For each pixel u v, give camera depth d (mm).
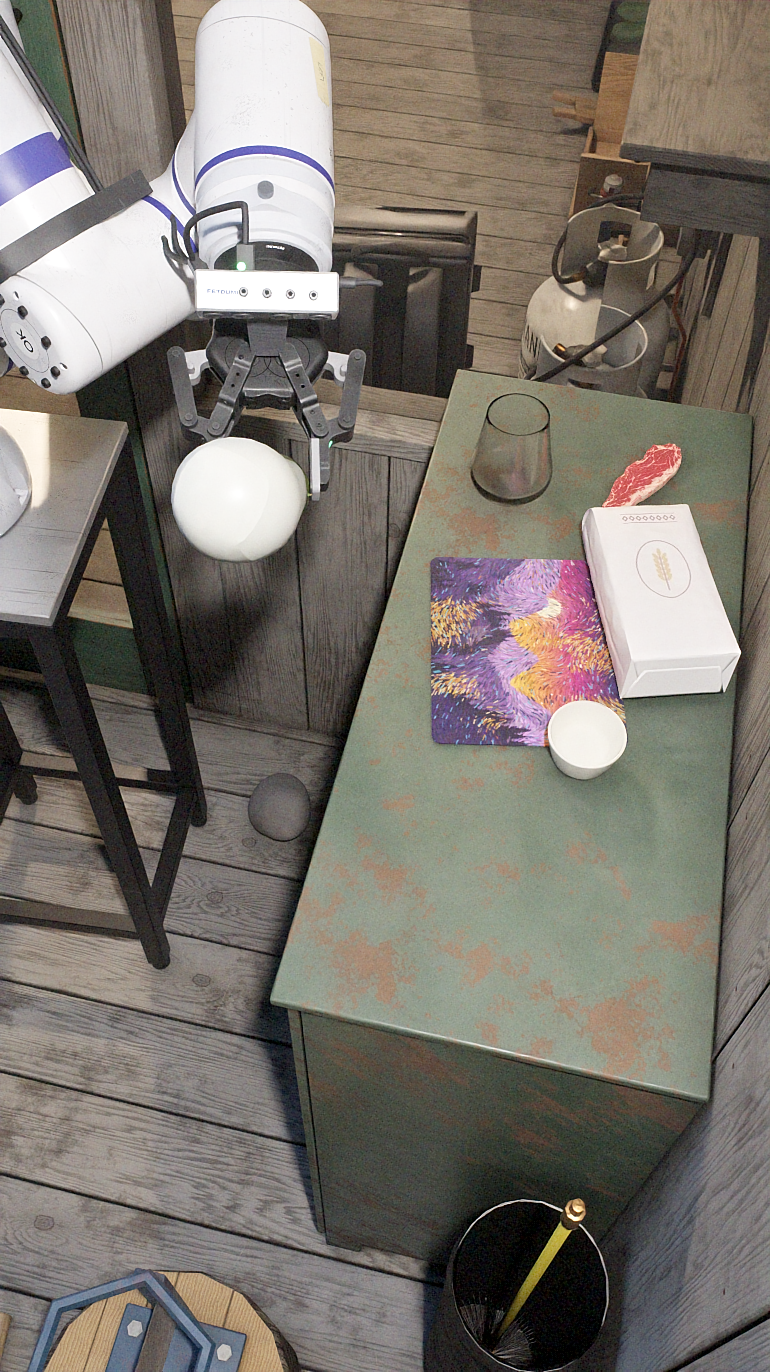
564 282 2426
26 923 1839
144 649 2101
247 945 1942
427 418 1593
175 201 894
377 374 2446
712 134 1406
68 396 2741
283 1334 1607
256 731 2200
